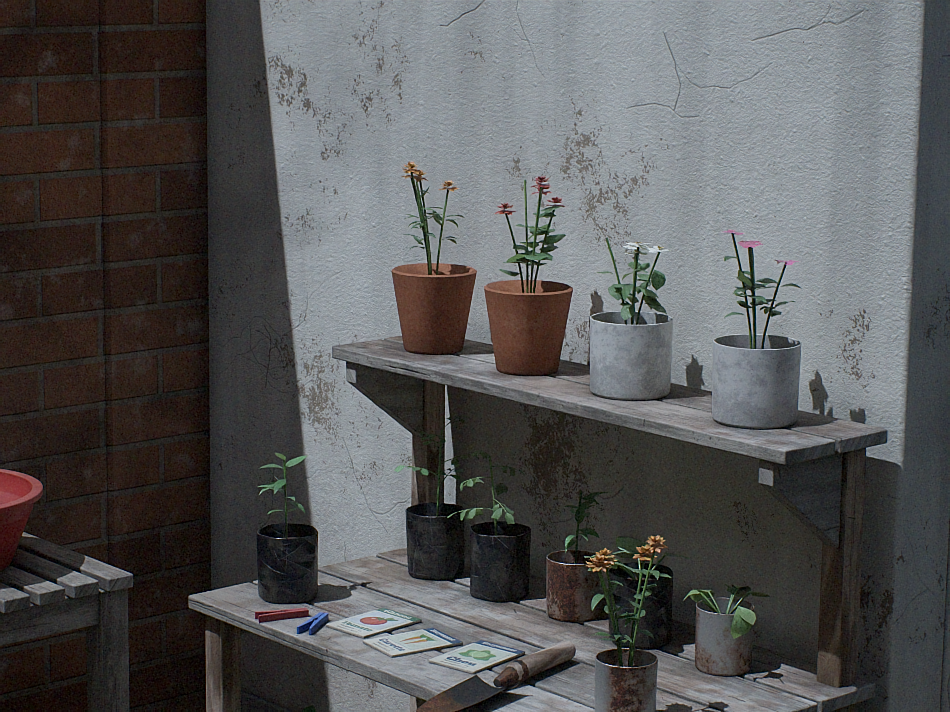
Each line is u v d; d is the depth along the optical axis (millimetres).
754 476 3114
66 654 3940
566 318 3220
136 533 3993
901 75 2857
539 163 3359
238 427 3996
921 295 2903
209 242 3999
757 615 3139
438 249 3380
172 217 3947
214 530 4086
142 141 3885
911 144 2858
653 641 3087
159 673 4069
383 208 3636
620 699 2759
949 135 2893
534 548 3461
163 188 3927
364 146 3654
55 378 3846
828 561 2928
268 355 3908
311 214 3775
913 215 2871
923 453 2953
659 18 3150
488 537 3277
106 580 3245
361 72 3639
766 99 3024
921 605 2997
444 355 3353
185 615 4088
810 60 2962
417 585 3372
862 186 2922
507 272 3198
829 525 2893
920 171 2865
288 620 3196
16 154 3736
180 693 4105
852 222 2941
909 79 2849
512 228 3418
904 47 2849
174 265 3964
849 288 2956
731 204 3090
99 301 3881
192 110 3943
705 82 3100
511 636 3146
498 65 3401
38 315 3807
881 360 2931
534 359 3200
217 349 4017
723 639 2972
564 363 3302
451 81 3482
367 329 3700
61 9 3752
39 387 3828
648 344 3039
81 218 3834
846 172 2939
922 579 2990
